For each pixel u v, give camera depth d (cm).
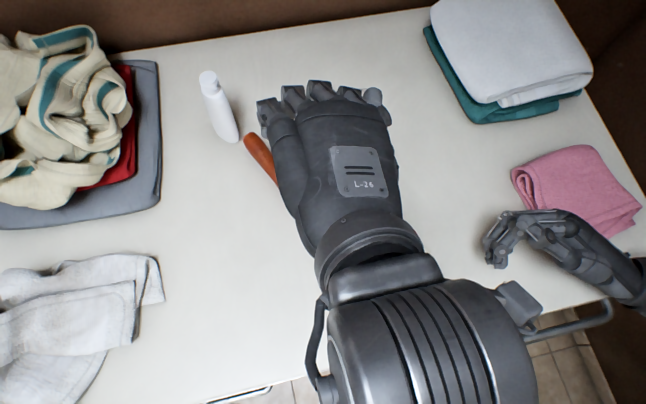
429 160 62.9
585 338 133.4
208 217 58.0
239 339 52.2
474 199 60.8
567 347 138.7
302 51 69.6
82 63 53.5
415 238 22.4
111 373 50.1
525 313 23.8
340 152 26.2
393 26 72.5
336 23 72.2
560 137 65.4
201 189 59.5
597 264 43.5
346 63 69.0
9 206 55.1
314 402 129.1
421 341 15.6
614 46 102.4
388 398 14.6
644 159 100.6
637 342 114.1
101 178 55.0
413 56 70.2
